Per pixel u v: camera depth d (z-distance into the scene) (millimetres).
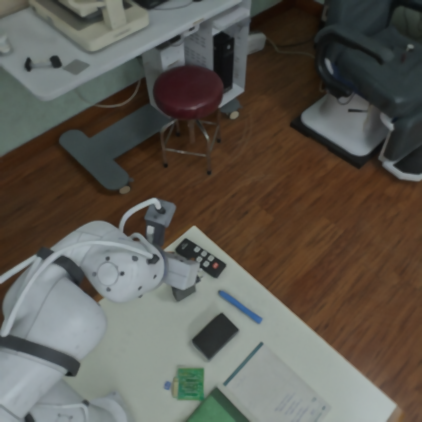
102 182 2046
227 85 2285
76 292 441
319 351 912
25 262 438
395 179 2163
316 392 861
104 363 904
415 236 1946
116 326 954
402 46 1983
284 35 3028
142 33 1590
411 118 1883
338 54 1980
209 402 838
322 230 1975
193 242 1071
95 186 2168
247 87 2659
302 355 907
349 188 2131
